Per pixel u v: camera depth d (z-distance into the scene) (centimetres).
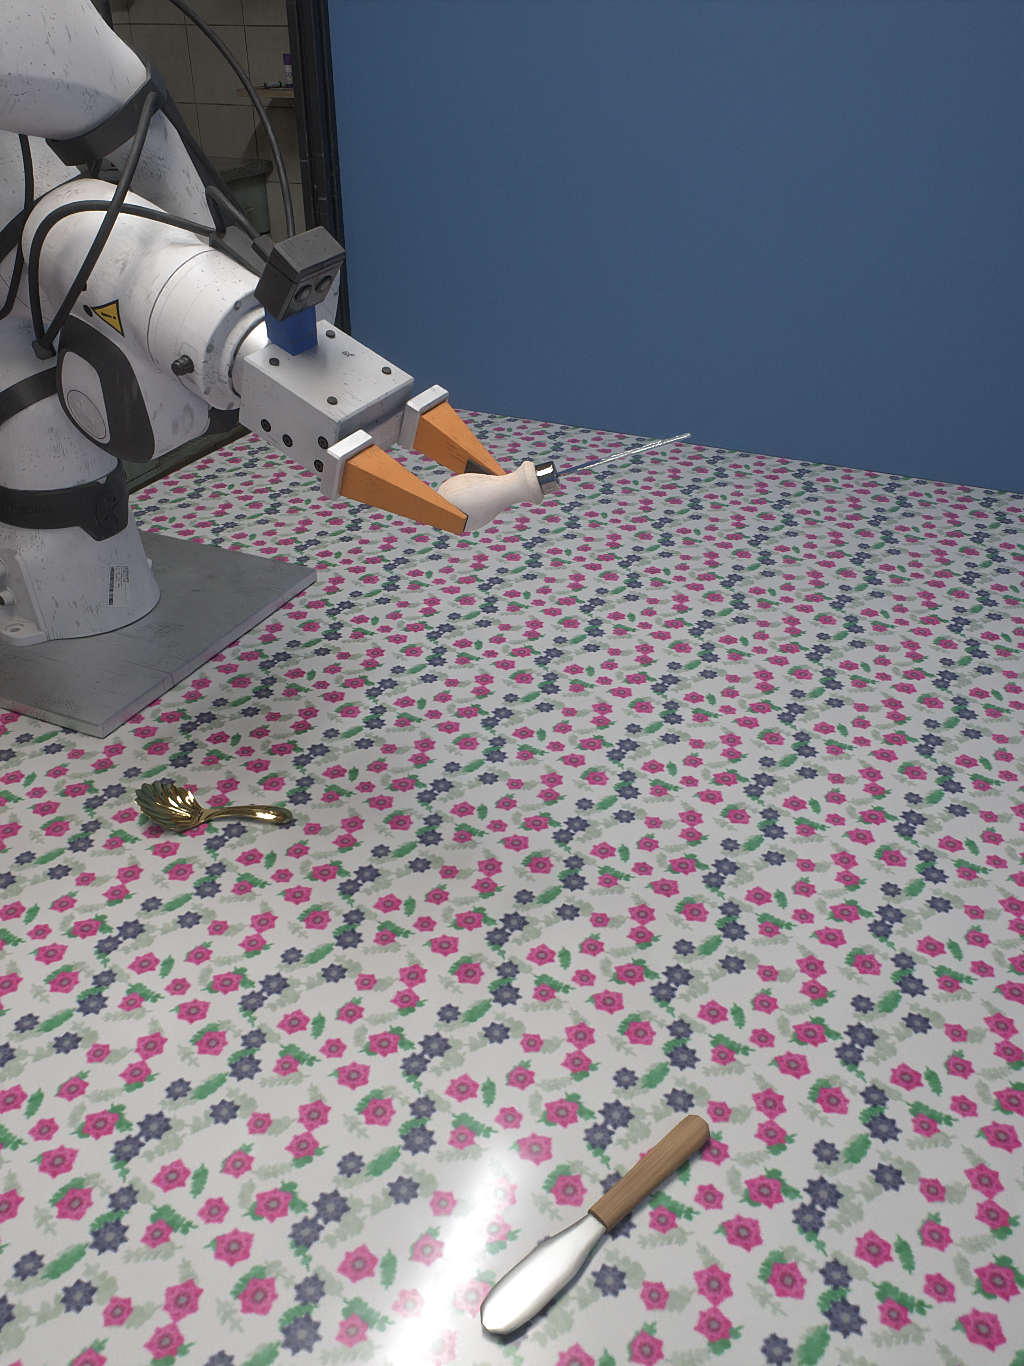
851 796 86.6
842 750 91.9
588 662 103.8
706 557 123.0
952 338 133.3
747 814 84.7
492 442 154.1
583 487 140.2
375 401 67.6
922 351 135.4
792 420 146.1
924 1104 62.7
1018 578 118.8
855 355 138.9
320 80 147.2
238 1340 51.7
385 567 120.8
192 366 69.0
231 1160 59.7
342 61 148.0
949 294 131.1
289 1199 57.7
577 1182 58.6
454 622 110.3
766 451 149.6
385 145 151.2
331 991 69.7
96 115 70.9
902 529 129.5
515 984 70.2
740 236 137.7
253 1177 58.8
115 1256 55.1
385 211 155.8
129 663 100.7
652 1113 62.2
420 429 70.3
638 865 79.8
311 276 64.2
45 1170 59.1
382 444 71.6
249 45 315.1
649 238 142.5
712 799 86.3
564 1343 51.6
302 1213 57.1
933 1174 59.0
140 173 77.6
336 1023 67.6
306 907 76.1
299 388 66.4
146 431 77.0
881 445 142.9
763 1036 66.8
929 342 134.6
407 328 163.3
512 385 160.7
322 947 72.9
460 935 73.9
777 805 85.7
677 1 128.1
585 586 117.0
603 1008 68.6
